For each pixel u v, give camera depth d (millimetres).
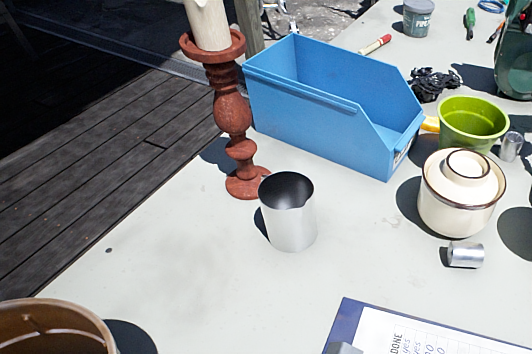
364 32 978
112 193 1656
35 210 1559
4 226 1497
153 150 1850
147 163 1795
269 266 510
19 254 1427
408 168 661
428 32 1017
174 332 441
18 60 2207
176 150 1866
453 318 490
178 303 464
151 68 2295
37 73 2147
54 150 1788
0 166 1688
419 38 988
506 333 484
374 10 1073
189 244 518
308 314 473
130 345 426
